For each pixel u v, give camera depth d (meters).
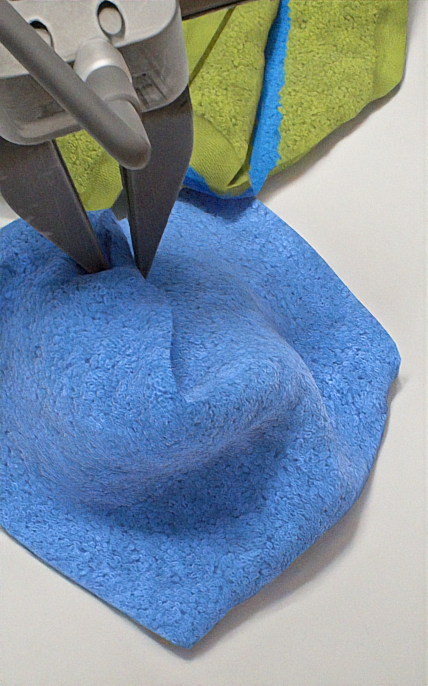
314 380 0.514
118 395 0.457
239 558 0.481
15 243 0.513
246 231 0.547
